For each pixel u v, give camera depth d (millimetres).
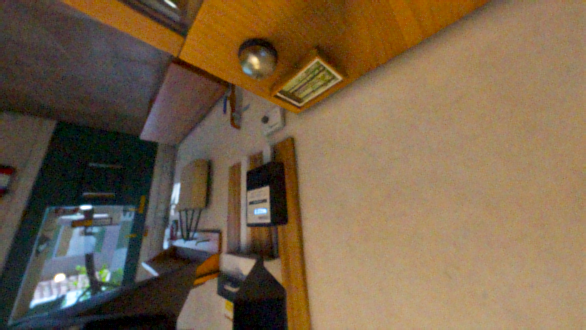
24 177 1784
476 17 345
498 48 317
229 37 342
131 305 87
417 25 351
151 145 2637
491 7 333
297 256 532
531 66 287
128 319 63
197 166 1081
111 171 2261
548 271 246
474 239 299
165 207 2549
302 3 297
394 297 363
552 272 243
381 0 302
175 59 961
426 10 324
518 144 283
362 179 450
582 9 262
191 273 132
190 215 1303
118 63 1413
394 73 438
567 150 251
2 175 1638
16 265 1639
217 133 1197
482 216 297
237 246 767
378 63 436
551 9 282
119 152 2368
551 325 238
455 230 317
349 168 480
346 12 316
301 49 380
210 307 878
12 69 1385
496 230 284
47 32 1154
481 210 299
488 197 296
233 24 319
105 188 2179
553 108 265
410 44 391
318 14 315
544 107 271
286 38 354
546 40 280
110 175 2244
